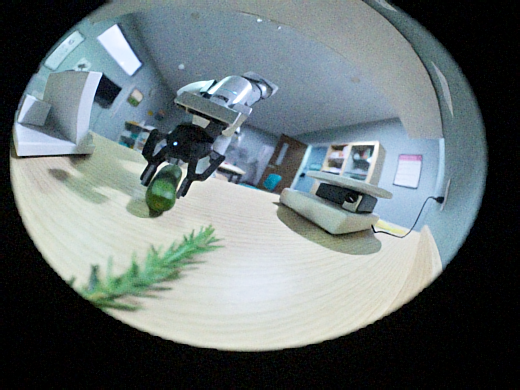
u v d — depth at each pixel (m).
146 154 0.161
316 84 1.780
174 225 0.121
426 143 0.802
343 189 0.302
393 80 0.237
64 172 0.066
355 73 1.122
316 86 1.834
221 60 1.802
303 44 1.008
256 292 0.051
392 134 1.470
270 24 0.784
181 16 0.623
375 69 0.250
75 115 0.088
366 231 0.251
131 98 2.121
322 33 0.209
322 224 0.232
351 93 1.582
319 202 0.283
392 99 0.334
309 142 3.893
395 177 1.234
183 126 0.199
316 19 0.150
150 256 0.053
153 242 0.078
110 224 0.066
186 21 0.757
